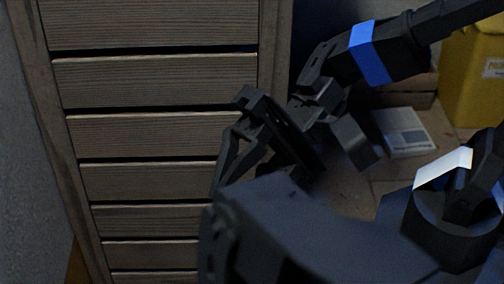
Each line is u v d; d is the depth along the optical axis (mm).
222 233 277
